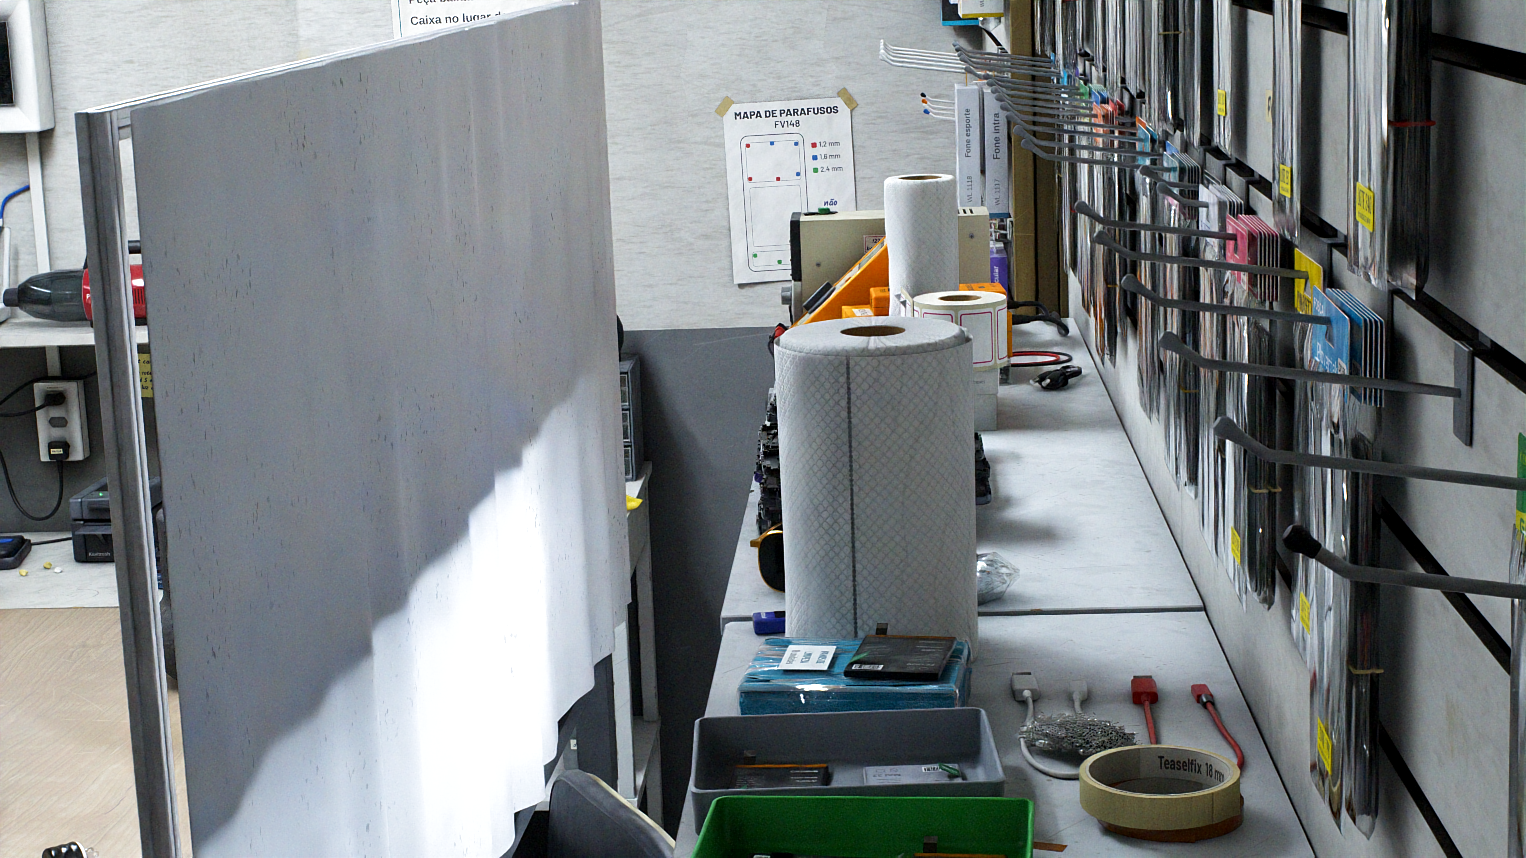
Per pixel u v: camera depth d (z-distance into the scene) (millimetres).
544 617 2825
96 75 4166
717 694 1603
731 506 4258
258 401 1758
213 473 1627
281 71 1870
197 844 1588
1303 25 1274
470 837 2358
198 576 1586
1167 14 1746
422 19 4118
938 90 4098
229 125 1702
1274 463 1344
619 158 4148
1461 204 928
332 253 1915
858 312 2609
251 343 1745
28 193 4212
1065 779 1423
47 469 4308
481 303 2497
